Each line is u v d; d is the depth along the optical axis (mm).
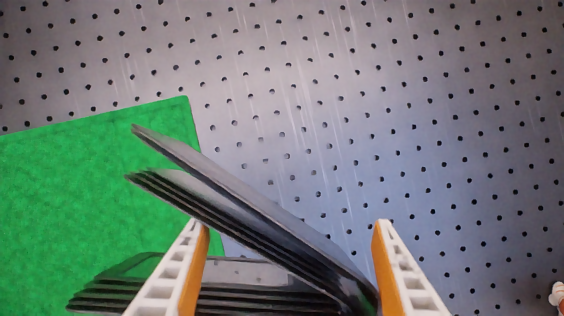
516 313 478
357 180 470
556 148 478
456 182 474
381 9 470
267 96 466
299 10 466
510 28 475
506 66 475
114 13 460
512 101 476
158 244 459
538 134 477
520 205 477
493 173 476
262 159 467
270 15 465
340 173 470
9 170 453
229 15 464
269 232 188
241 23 464
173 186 174
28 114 457
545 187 478
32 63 457
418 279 137
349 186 470
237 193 153
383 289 148
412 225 473
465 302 476
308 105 468
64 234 456
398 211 472
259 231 175
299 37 467
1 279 454
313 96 468
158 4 461
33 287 455
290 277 195
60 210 455
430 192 473
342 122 469
